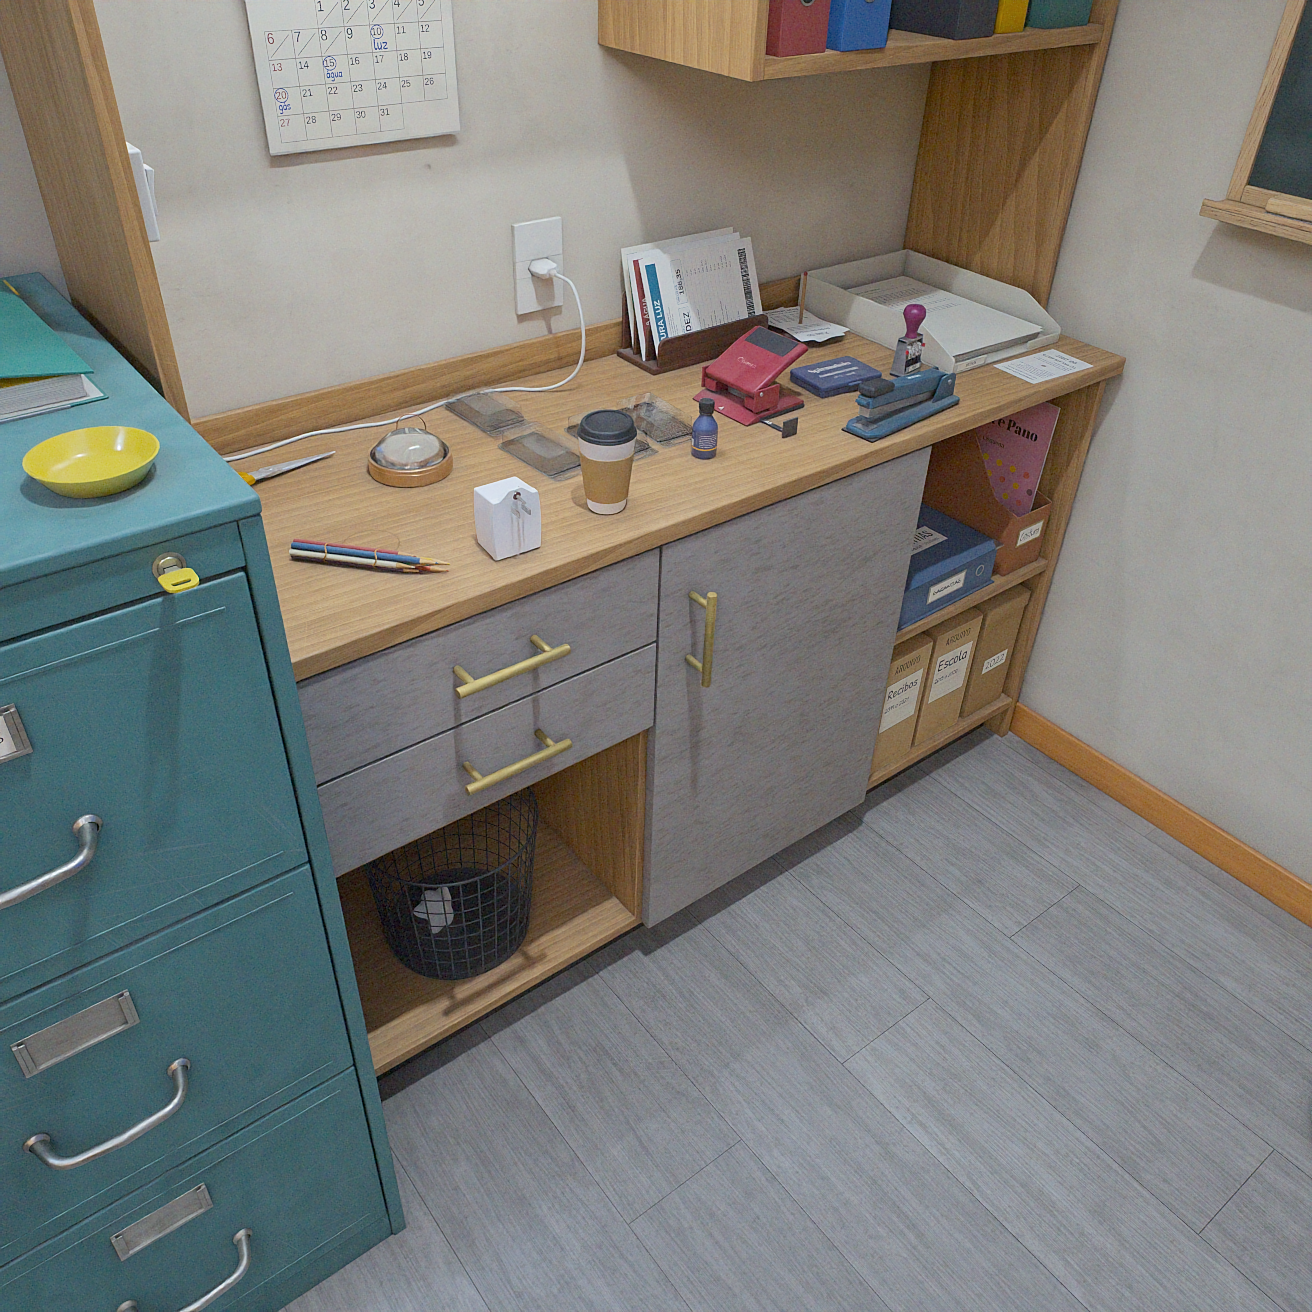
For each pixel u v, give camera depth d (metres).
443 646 1.155
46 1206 0.996
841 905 1.839
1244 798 1.858
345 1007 1.118
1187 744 1.910
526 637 1.223
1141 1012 1.688
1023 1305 1.344
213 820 0.903
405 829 1.252
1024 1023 1.666
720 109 1.598
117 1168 1.029
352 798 1.179
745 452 1.425
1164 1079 1.597
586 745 1.378
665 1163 1.474
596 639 1.295
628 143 1.532
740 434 1.468
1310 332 1.529
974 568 1.839
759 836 1.753
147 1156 1.045
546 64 1.403
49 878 0.786
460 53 1.330
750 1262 1.375
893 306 1.823
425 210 1.398
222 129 1.211
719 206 1.682
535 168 1.463
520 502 1.173
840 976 1.724
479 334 1.533
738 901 1.839
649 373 1.622
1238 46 1.478
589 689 1.330
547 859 1.769
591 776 1.629
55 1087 0.937
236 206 1.258
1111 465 1.842
